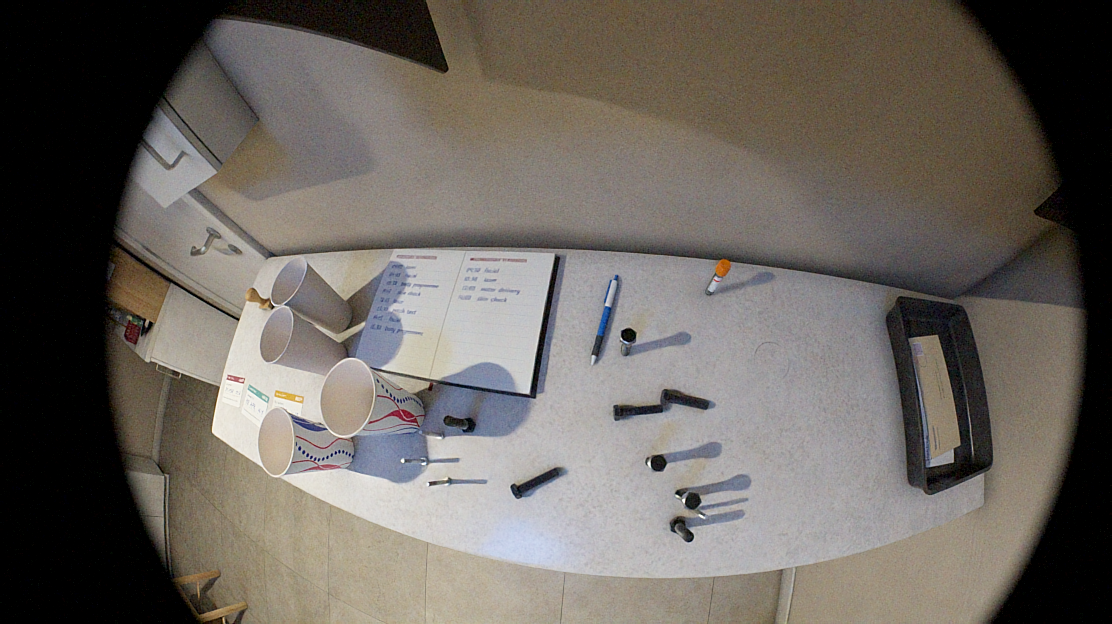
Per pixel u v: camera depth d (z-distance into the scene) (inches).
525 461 15.03
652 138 12.09
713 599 38.08
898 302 15.43
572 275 18.78
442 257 19.11
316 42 6.56
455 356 16.65
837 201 13.15
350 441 15.08
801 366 16.27
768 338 16.97
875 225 13.85
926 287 17.83
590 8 7.16
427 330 17.29
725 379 16.23
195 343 35.56
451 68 9.11
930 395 14.64
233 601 29.91
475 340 16.93
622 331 14.64
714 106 10.16
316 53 7.01
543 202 16.48
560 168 14.15
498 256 18.89
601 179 14.65
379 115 10.70
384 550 41.32
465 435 15.53
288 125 9.90
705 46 7.95
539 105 10.93
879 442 14.22
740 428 15.24
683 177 13.92
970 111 5.63
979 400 12.94
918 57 5.21
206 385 52.50
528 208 17.00
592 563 13.07
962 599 9.16
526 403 16.11
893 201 11.87
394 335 17.18
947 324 16.57
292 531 40.73
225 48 4.57
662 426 15.49
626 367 16.67
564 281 18.64
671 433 15.34
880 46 5.66
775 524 13.23
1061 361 6.62
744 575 39.21
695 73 9.01
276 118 9.26
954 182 9.08
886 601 17.53
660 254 20.07
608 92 10.23
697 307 17.79
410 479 14.62
